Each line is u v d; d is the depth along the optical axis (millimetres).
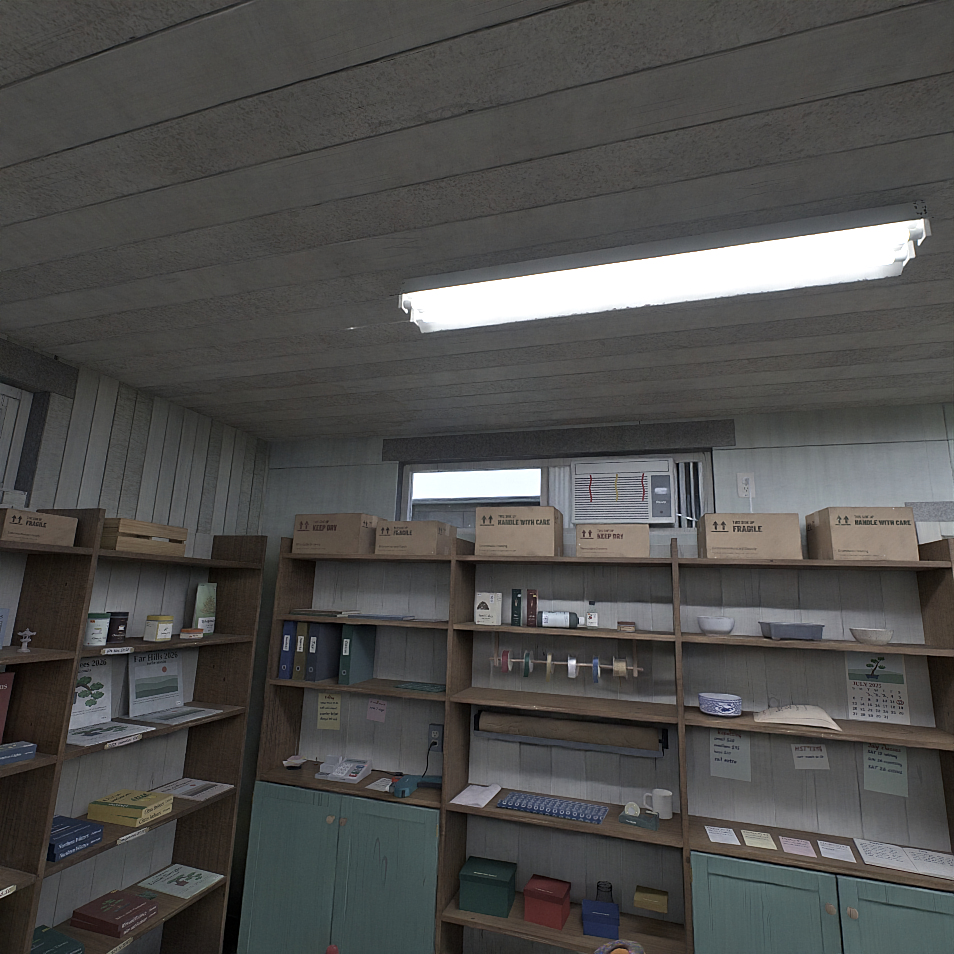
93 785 2232
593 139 1066
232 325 1877
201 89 987
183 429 2761
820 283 1368
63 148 1133
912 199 1193
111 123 1067
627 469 2641
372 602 2926
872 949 1803
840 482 2410
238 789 2554
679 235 1336
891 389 2228
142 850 2431
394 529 2679
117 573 2360
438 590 2829
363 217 1311
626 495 2622
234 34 887
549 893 2206
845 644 2011
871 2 808
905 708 2152
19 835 1781
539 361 2079
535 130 1050
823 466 2443
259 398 2595
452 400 2531
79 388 2268
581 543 2389
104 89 994
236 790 2544
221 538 2858
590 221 1298
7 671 1941
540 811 2240
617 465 2659
